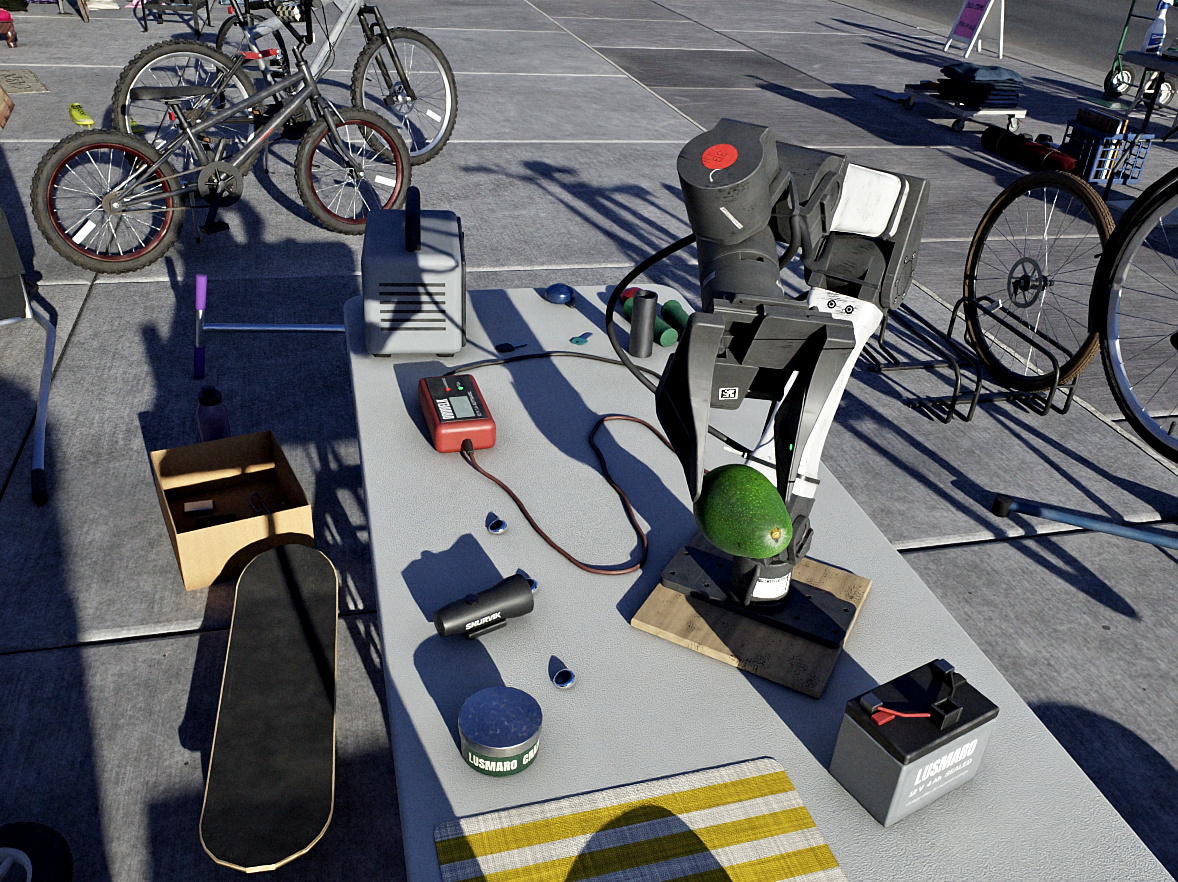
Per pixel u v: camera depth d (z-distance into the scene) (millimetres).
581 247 4183
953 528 2554
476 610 983
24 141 5007
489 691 885
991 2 9134
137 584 2160
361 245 4033
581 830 810
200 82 6369
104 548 2259
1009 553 2475
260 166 4879
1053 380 3027
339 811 1693
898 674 995
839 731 854
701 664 988
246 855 1481
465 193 4721
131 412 2783
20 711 1835
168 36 7650
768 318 630
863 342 979
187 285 3570
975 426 3040
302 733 1719
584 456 1314
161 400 2851
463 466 1273
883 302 951
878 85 7837
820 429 969
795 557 985
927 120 6827
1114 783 1859
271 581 2045
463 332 1522
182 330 3252
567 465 1292
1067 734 1958
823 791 862
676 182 5116
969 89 6478
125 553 2249
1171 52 4808
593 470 1285
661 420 690
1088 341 2927
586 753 881
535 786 847
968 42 9329
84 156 4831
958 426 3033
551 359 1557
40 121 5322
